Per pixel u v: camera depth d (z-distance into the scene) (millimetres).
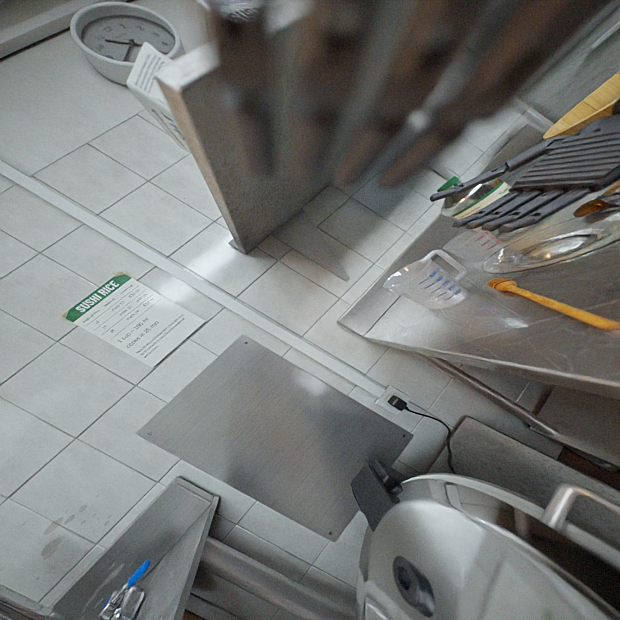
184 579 267
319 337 468
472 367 510
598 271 180
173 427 398
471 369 509
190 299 442
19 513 355
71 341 400
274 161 60
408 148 53
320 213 512
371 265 511
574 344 151
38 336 395
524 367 165
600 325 143
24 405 376
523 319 198
